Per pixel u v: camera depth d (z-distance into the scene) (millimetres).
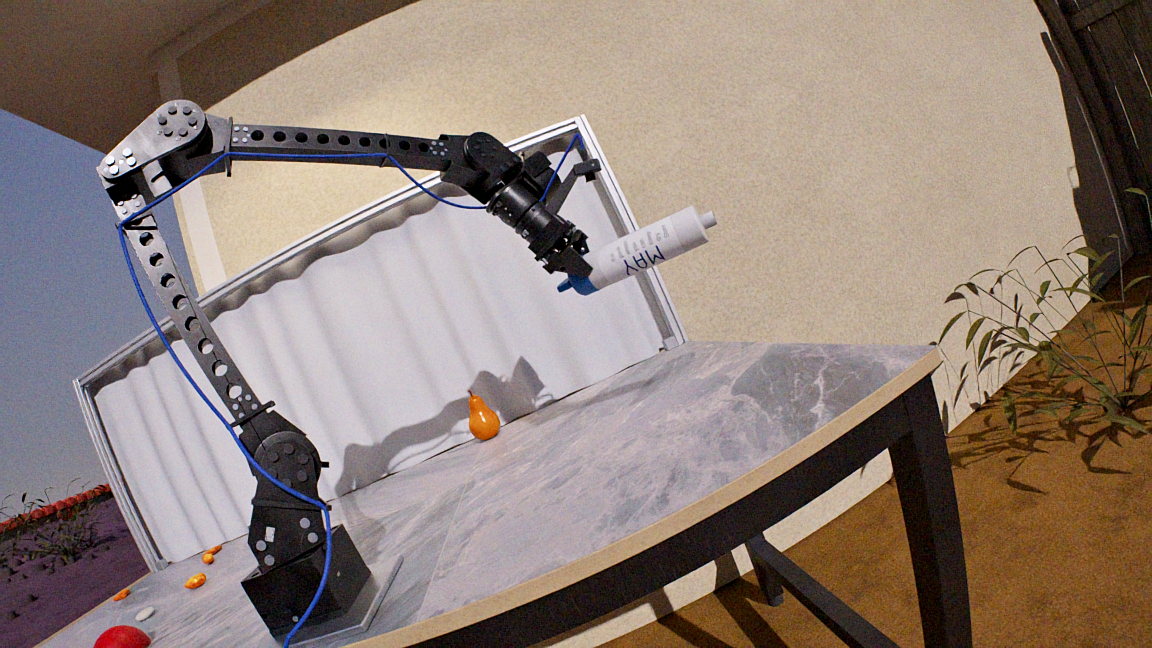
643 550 343
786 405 443
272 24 1176
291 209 1189
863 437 375
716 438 452
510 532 444
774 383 525
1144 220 1425
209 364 376
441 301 1097
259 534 349
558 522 422
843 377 434
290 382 1048
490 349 1116
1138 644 413
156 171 405
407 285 1091
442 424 1107
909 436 388
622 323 1133
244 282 1002
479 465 793
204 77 1156
